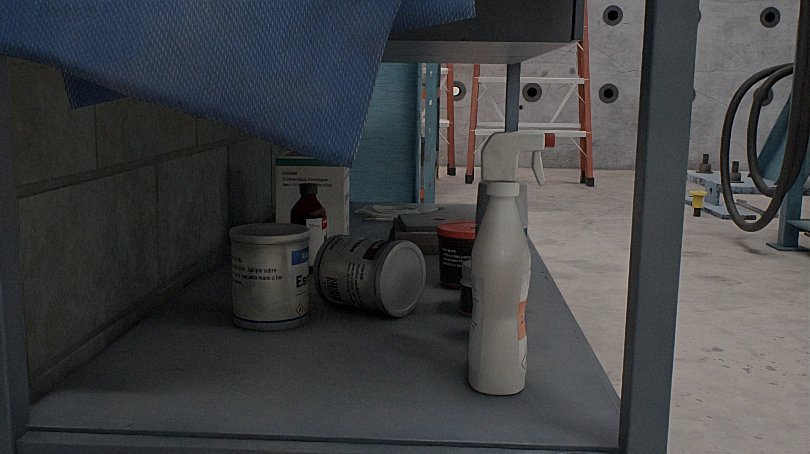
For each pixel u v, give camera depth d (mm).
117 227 1066
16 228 711
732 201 2785
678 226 652
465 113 5326
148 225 1178
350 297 1098
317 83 550
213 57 549
